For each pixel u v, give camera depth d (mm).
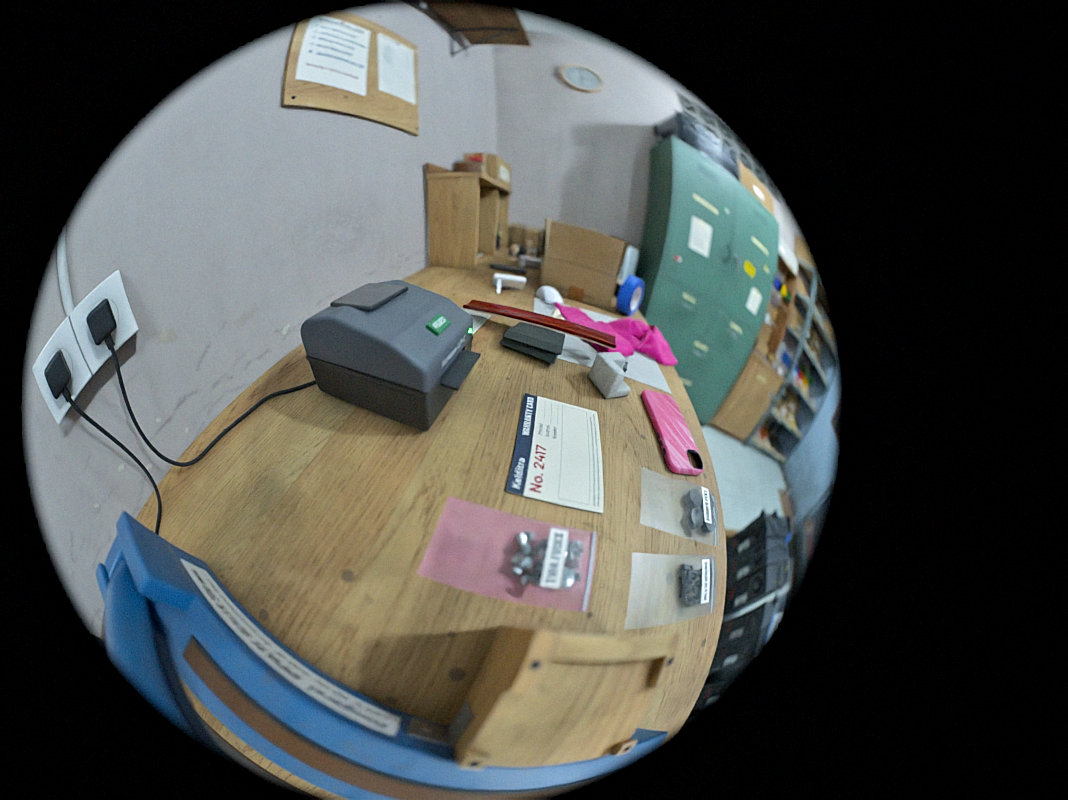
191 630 67
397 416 295
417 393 252
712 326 894
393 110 342
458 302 582
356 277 564
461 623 154
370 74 197
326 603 162
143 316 165
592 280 573
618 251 472
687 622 93
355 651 133
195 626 71
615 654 64
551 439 283
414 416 279
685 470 220
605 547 186
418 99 380
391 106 327
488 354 415
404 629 151
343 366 286
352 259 526
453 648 138
